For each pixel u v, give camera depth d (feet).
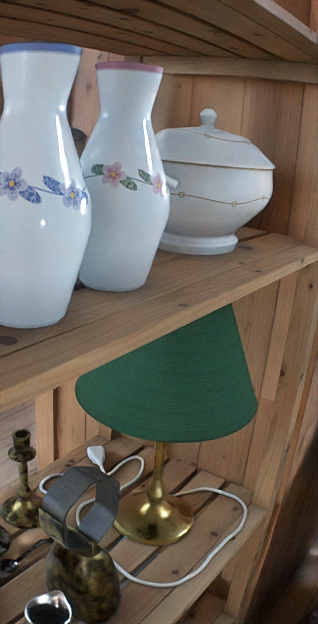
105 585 2.280
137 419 2.440
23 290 1.288
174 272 1.997
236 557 3.988
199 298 1.727
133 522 3.051
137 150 1.561
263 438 3.592
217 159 2.039
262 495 3.349
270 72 2.673
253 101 3.045
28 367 1.153
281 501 3.631
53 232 1.236
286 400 3.095
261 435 3.595
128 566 2.774
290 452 3.498
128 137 1.550
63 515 2.075
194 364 2.444
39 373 1.132
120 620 2.384
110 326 1.428
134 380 2.461
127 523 3.051
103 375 2.564
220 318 2.521
